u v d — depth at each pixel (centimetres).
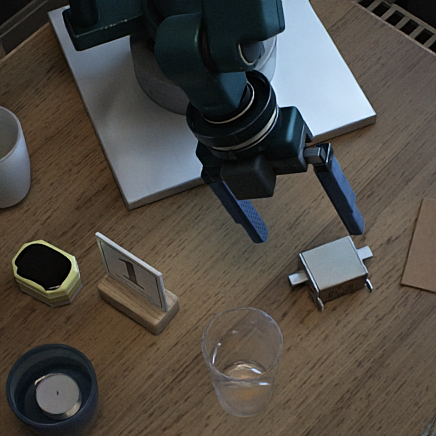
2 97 110.9
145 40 106.0
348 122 105.7
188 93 77.4
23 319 98.3
